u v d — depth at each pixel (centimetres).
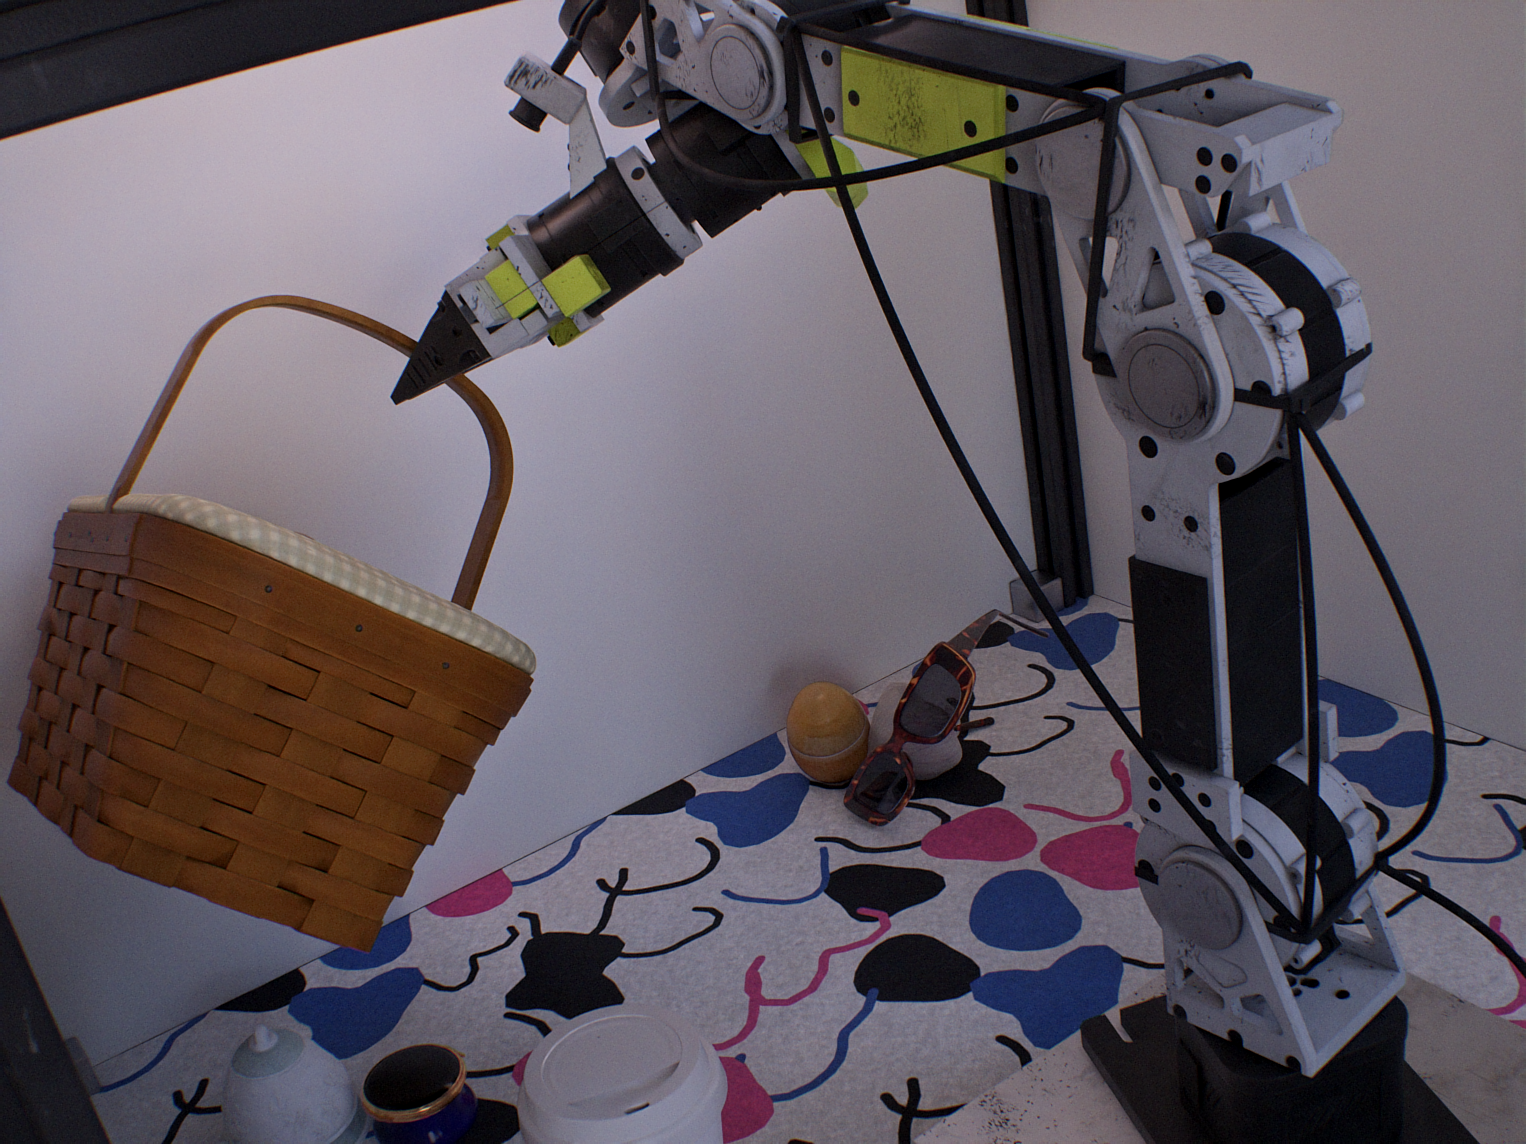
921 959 97.3
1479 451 100.0
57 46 25.1
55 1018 97.4
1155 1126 78.9
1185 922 72.4
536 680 111.2
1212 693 67.4
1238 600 66.8
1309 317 60.8
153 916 99.7
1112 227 61.3
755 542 118.6
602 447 109.8
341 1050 97.9
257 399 96.1
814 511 120.8
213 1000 103.2
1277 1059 71.7
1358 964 75.2
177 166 90.2
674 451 113.0
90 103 25.5
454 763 73.4
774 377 116.1
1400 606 59.6
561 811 114.8
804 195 113.9
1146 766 71.0
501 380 104.6
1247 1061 72.5
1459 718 108.7
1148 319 61.8
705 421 113.8
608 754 115.8
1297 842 69.6
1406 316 100.8
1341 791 71.7
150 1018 101.0
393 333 82.7
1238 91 62.5
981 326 125.5
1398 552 108.1
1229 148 57.0
